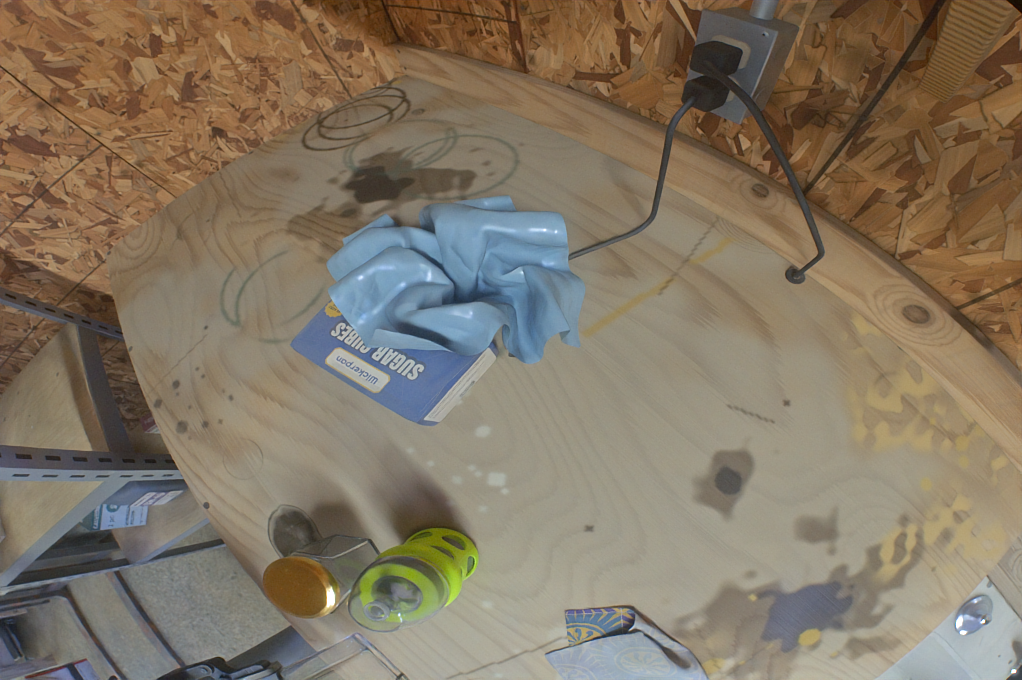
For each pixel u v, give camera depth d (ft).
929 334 0.936
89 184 1.519
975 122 0.454
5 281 1.516
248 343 1.456
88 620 3.508
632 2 0.820
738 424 1.099
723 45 0.655
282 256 1.604
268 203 1.771
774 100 0.837
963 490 0.851
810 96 0.742
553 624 0.937
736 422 1.102
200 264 1.684
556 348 1.276
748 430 1.087
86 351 1.635
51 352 1.647
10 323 1.712
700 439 1.101
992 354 0.759
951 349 0.886
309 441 1.266
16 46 0.685
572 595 0.970
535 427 1.188
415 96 1.982
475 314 0.991
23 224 1.387
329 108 2.082
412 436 1.228
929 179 0.660
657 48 0.942
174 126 1.589
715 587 0.914
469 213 1.131
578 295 1.274
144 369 1.499
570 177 1.550
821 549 0.897
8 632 3.109
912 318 0.961
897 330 1.048
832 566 0.866
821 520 0.935
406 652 0.940
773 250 1.295
